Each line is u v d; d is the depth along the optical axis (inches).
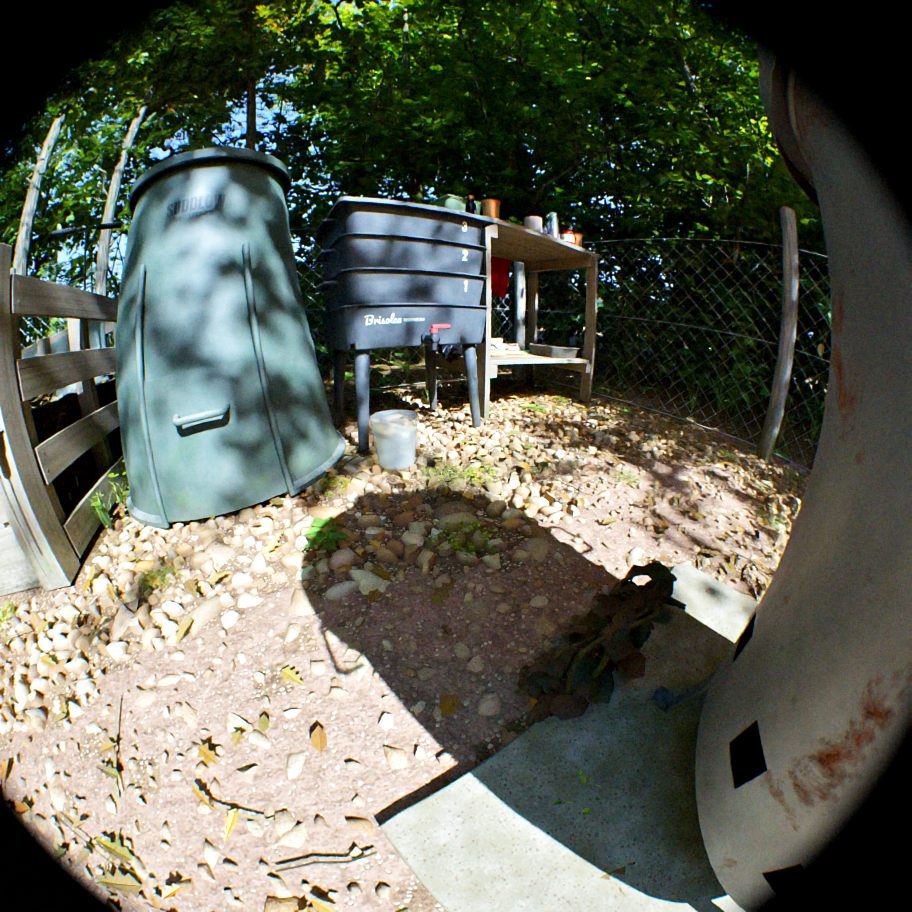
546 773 8.18
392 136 56.39
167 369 20.21
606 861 4.26
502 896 3.86
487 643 15.00
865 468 2.15
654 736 8.43
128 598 15.05
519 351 58.66
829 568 2.92
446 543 22.96
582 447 40.45
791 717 2.43
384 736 10.44
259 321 24.54
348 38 28.01
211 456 23.31
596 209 70.50
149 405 20.16
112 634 12.49
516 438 42.07
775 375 31.09
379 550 21.90
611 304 72.03
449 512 26.40
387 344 35.06
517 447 39.54
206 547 21.27
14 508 9.61
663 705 9.54
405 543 23.37
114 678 9.55
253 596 17.55
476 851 5.62
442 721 11.14
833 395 3.57
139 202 14.94
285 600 17.76
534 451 38.64
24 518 10.39
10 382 8.35
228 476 24.46
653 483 30.15
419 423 48.53
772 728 2.81
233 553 21.91
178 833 4.10
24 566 11.15
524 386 81.55
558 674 11.35
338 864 5.10
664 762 7.20
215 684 11.41
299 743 9.64
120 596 15.05
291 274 27.98
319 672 13.05
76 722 5.89
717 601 14.25
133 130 21.37
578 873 4.14
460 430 44.56
